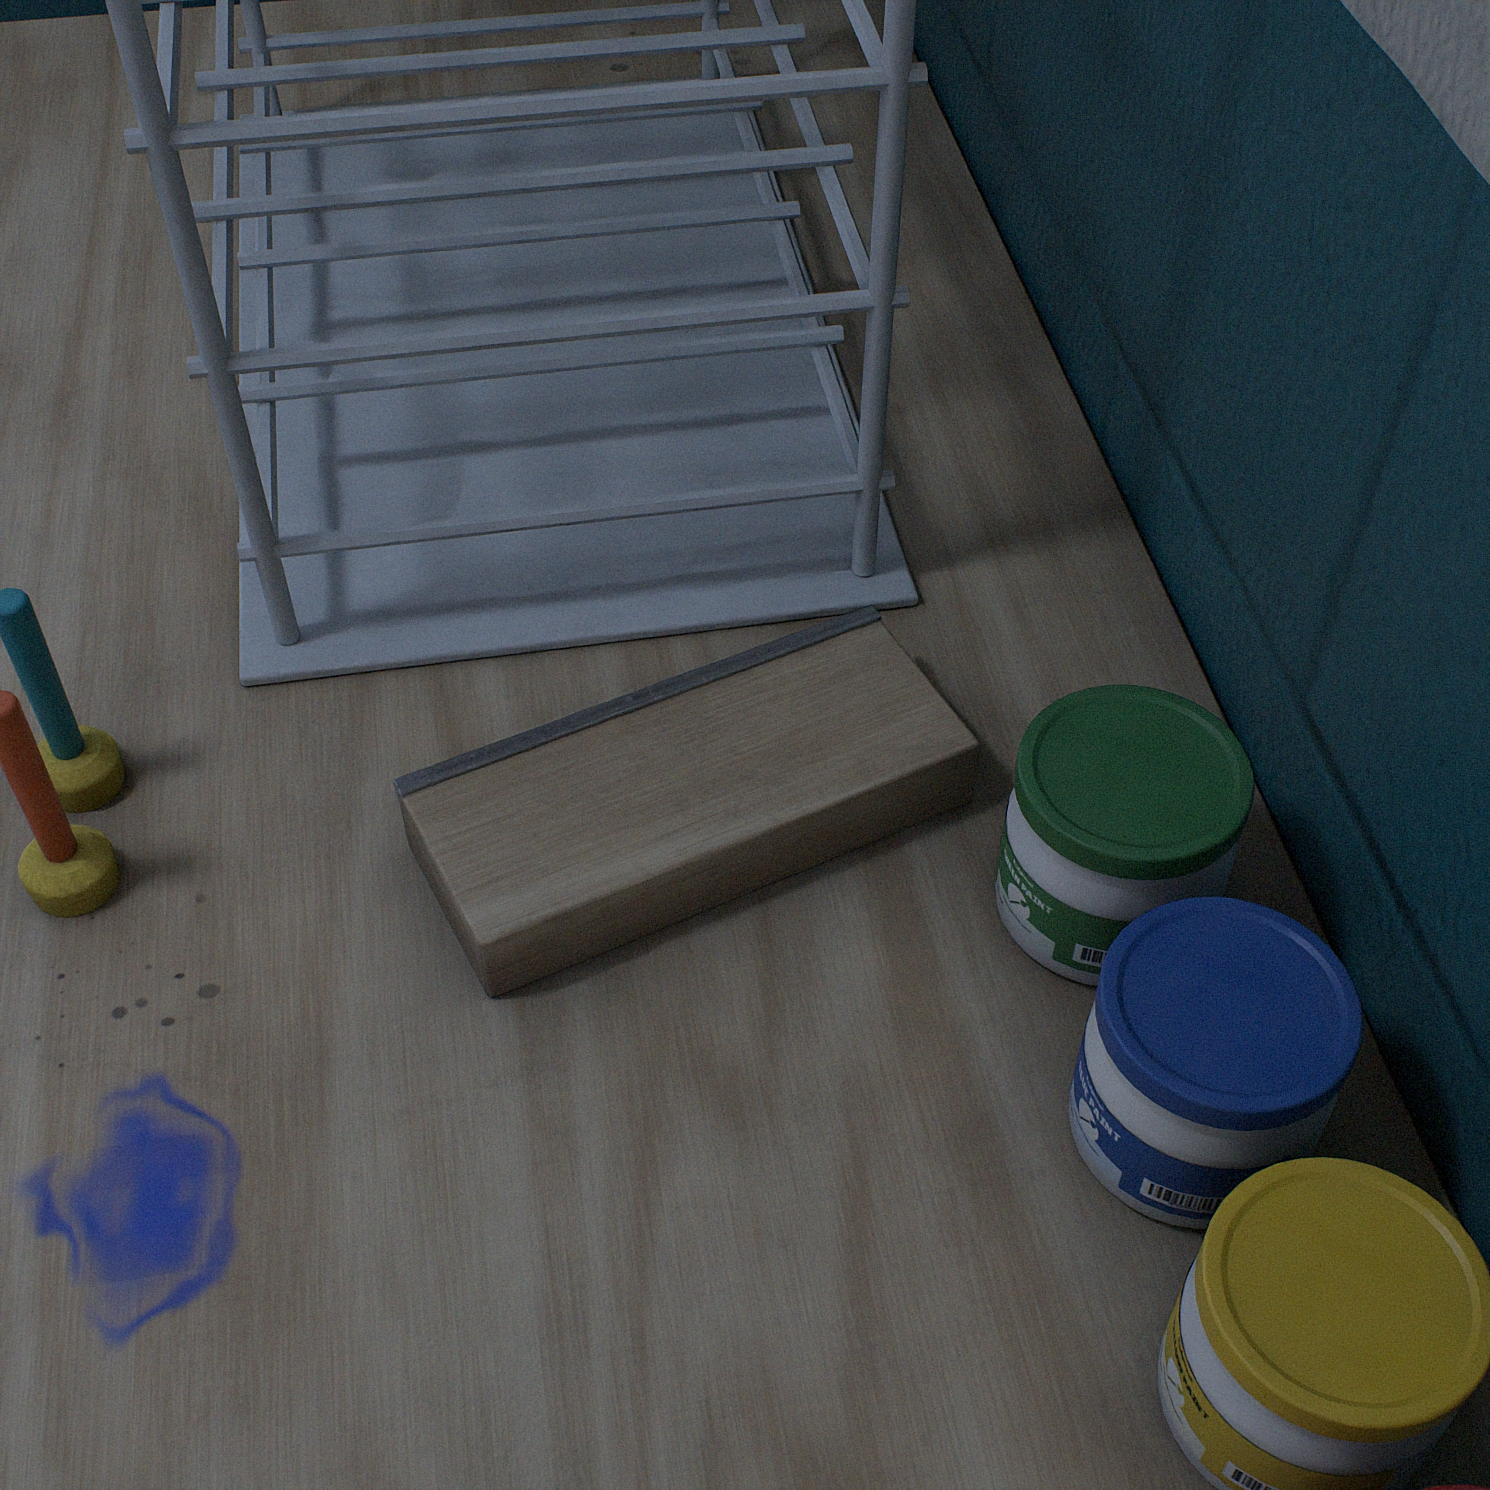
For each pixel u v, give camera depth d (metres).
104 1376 0.576
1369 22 0.578
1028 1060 0.654
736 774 0.693
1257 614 0.725
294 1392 0.573
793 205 0.897
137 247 0.971
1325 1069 0.562
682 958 0.681
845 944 0.685
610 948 0.680
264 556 0.736
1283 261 0.661
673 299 0.936
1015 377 0.907
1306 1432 0.506
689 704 0.715
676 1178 0.622
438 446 0.859
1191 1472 0.560
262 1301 0.592
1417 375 0.577
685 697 0.718
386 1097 0.641
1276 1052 0.567
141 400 0.888
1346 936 0.683
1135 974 0.585
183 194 0.617
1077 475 0.860
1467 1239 0.526
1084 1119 0.611
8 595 0.659
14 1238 0.606
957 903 0.698
